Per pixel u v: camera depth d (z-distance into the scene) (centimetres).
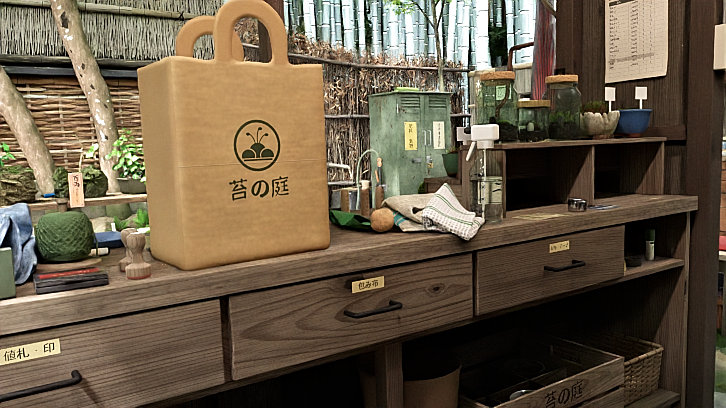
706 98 168.9
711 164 170.2
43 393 79.2
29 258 89.0
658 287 181.3
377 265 108.4
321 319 102.9
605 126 162.3
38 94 534.0
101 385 83.3
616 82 196.5
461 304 121.6
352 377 168.0
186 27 105.7
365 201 151.7
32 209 401.7
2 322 75.7
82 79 520.7
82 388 81.9
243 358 95.2
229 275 92.5
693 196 171.1
